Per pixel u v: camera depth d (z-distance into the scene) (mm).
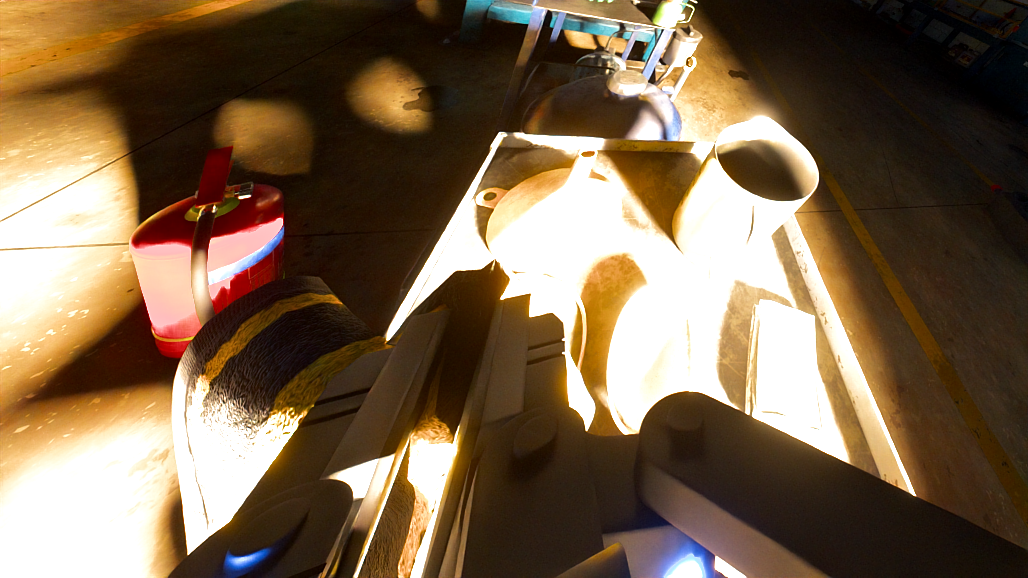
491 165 480
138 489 529
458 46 1780
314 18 1651
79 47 1155
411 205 1019
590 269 396
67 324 646
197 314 566
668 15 1081
